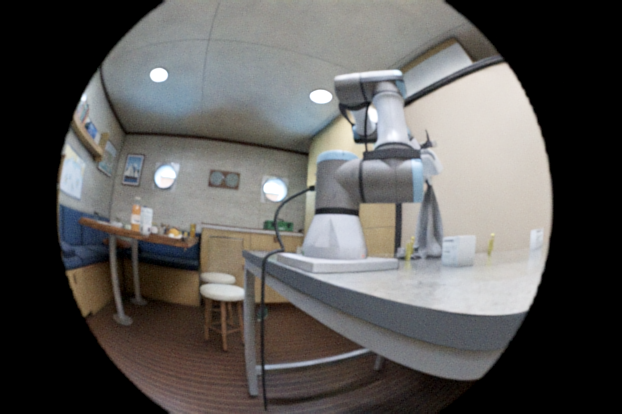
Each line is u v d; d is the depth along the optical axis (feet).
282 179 10.339
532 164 1.319
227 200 9.344
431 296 0.545
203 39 3.533
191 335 4.378
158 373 2.034
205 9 2.460
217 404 1.862
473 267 1.023
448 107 2.897
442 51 2.992
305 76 5.340
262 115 7.547
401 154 1.280
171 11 1.975
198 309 6.564
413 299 0.541
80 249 3.101
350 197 1.427
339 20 3.183
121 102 5.052
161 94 5.478
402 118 1.398
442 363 0.347
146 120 6.971
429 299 0.515
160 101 5.879
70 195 2.915
